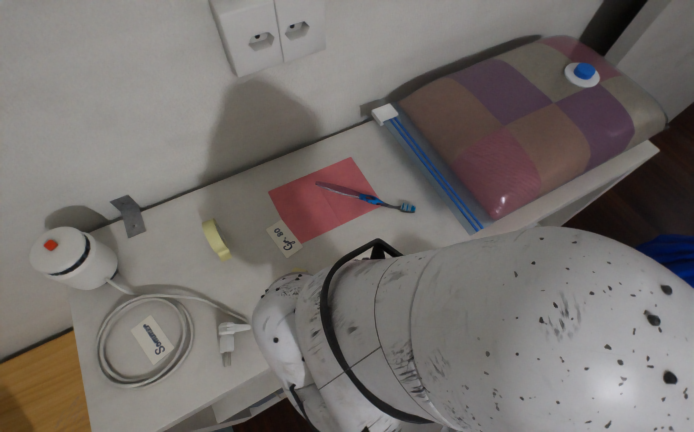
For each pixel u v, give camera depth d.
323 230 0.594
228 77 0.494
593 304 0.089
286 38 0.445
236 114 0.554
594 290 0.091
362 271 0.186
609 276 0.094
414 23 0.584
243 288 0.543
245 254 0.569
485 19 0.665
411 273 0.145
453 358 0.110
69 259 0.446
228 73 0.489
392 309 0.141
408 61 0.653
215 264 0.560
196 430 0.661
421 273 0.140
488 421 0.105
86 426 0.713
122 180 0.549
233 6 0.391
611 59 0.819
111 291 0.534
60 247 0.453
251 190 0.628
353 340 0.160
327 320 0.176
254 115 0.574
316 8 0.432
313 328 0.193
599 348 0.086
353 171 0.655
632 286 0.093
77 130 0.448
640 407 0.085
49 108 0.410
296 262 0.565
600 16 0.869
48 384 0.747
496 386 0.098
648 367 0.085
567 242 0.104
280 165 0.657
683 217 1.519
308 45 0.470
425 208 0.621
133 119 0.474
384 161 0.668
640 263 0.101
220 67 0.476
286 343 0.261
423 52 0.654
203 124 0.538
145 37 0.400
